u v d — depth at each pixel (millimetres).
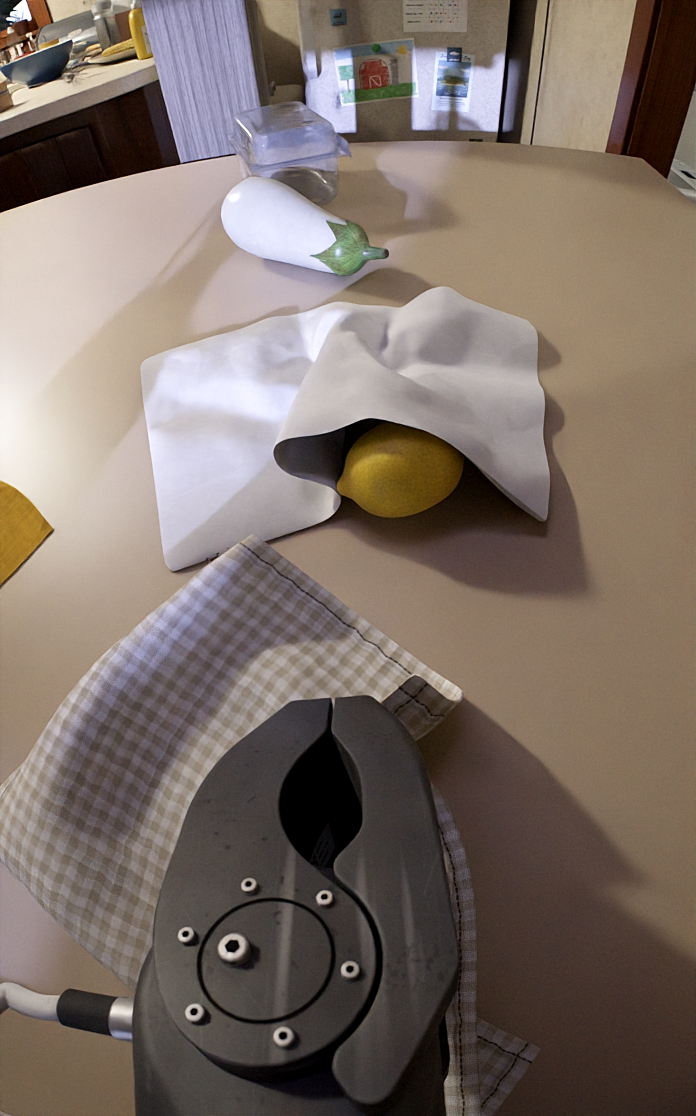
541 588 268
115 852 203
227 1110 56
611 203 514
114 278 466
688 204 529
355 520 296
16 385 390
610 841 202
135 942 178
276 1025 64
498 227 472
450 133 1498
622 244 457
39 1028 163
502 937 186
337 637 260
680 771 214
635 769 217
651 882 190
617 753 222
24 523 310
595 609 260
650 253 449
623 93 822
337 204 514
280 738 145
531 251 445
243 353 358
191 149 695
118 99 753
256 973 74
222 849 102
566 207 502
